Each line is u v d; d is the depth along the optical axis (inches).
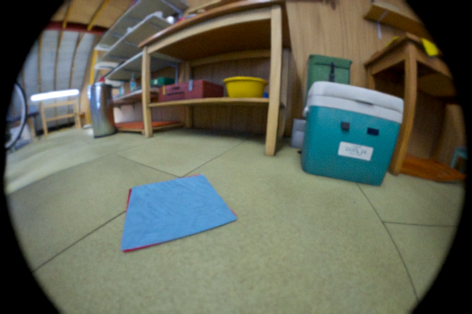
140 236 7.99
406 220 7.94
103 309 2.91
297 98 41.62
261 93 28.97
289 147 34.11
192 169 19.81
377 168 14.54
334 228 9.32
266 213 11.62
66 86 101.90
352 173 16.47
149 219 9.72
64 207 8.28
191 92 33.52
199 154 26.39
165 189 14.13
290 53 37.28
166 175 17.58
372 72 25.66
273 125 24.92
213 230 9.66
